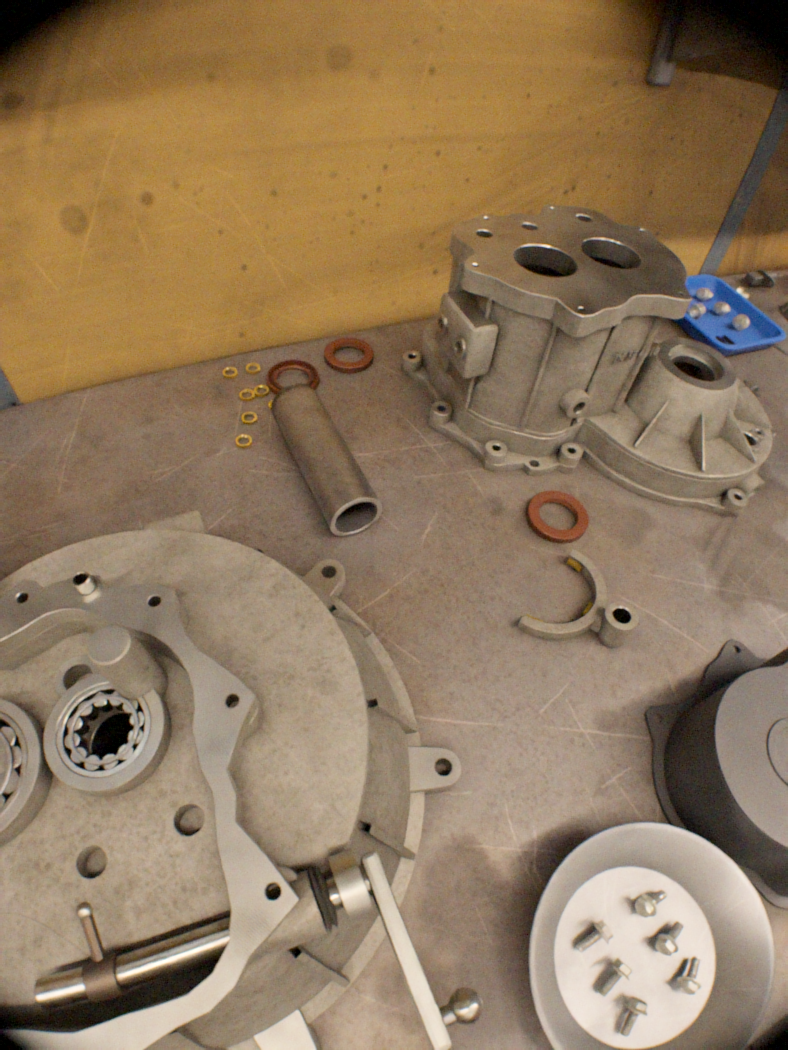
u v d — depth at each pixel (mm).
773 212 728
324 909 212
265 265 531
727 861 297
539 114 504
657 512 502
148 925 219
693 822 332
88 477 481
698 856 305
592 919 302
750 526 500
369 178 500
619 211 636
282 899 207
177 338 555
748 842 296
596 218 478
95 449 501
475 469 517
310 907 211
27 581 280
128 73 357
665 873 317
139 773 244
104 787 238
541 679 400
